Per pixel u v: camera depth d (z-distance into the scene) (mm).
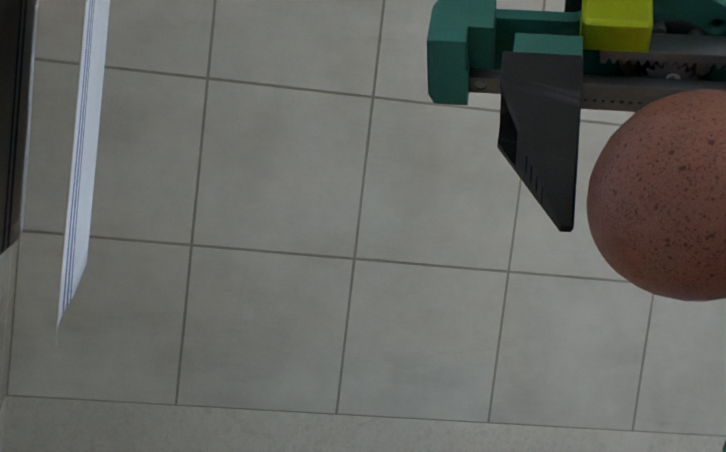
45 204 995
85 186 469
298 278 1046
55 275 1006
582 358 1109
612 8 377
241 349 1046
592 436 1123
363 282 1057
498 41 406
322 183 1037
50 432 1026
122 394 1032
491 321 1086
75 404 1026
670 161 295
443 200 1060
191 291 1030
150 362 1033
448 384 1088
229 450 1058
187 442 1050
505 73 364
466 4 392
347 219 1046
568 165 348
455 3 393
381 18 1024
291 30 1011
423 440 1091
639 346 1118
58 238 1002
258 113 1017
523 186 1072
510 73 364
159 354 1033
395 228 1055
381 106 1036
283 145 1025
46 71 979
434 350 1080
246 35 1005
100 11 469
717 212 289
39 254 1001
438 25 386
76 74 984
